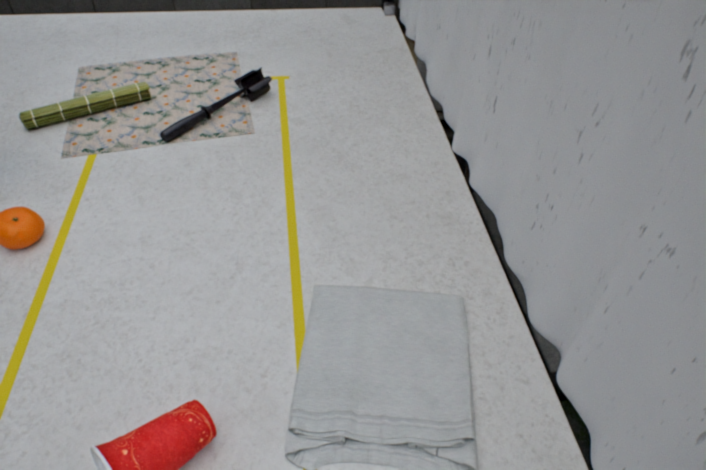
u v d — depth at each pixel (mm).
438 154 1025
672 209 446
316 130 1071
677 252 450
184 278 784
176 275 787
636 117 494
